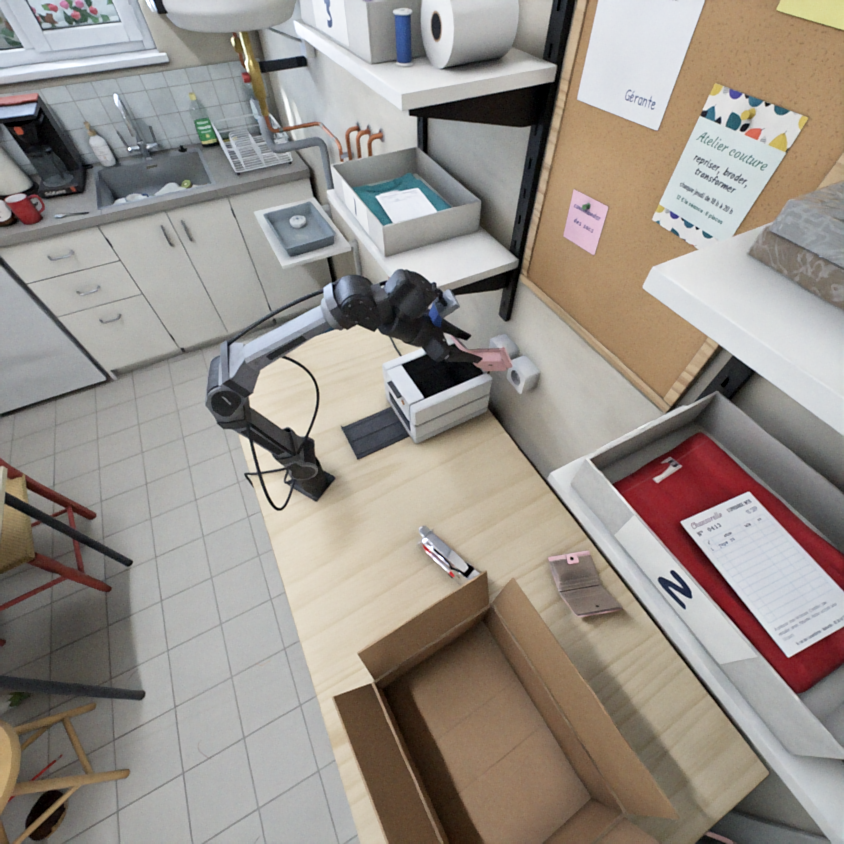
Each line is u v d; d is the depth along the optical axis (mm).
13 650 1603
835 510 470
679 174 501
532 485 1036
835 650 404
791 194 413
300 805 1334
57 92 1891
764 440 512
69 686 1195
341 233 2082
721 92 432
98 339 2204
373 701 638
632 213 578
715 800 688
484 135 816
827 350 248
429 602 874
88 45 1887
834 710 390
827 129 373
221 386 664
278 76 2027
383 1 556
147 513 1936
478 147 847
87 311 2082
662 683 786
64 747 1425
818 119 376
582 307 736
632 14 481
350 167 984
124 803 1339
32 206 1743
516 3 550
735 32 405
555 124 634
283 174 2032
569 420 924
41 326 2028
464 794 689
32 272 1861
